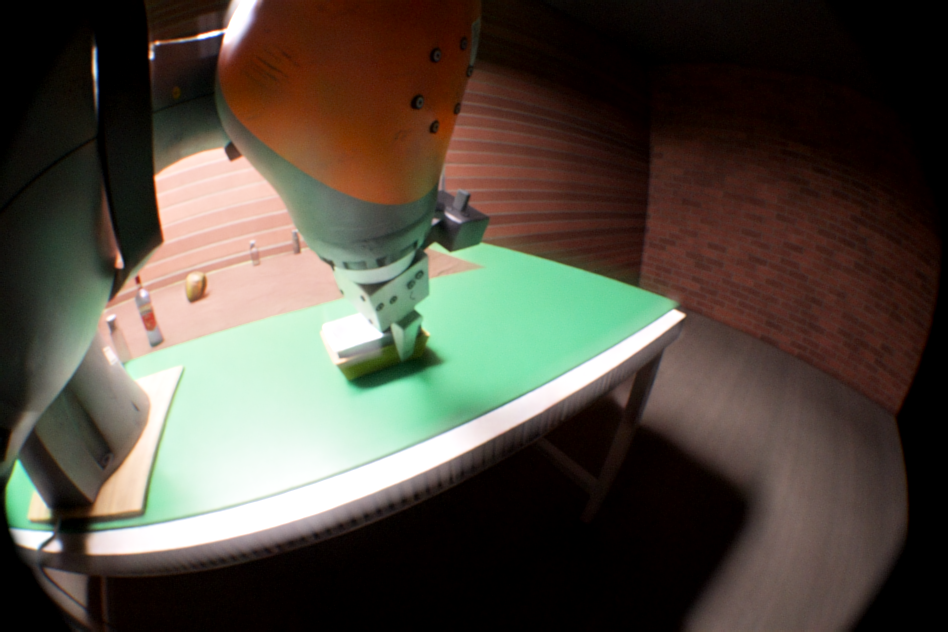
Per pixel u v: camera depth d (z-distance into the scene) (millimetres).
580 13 1406
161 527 136
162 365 371
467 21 88
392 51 76
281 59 67
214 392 321
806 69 621
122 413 192
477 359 397
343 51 69
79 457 109
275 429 273
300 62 69
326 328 380
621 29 1499
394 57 79
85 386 144
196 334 482
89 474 115
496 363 387
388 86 88
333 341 347
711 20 867
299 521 190
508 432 289
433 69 94
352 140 104
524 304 564
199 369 368
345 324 404
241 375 361
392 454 258
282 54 65
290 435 268
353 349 340
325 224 151
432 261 879
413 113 107
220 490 192
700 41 1217
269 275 864
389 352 364
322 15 56
